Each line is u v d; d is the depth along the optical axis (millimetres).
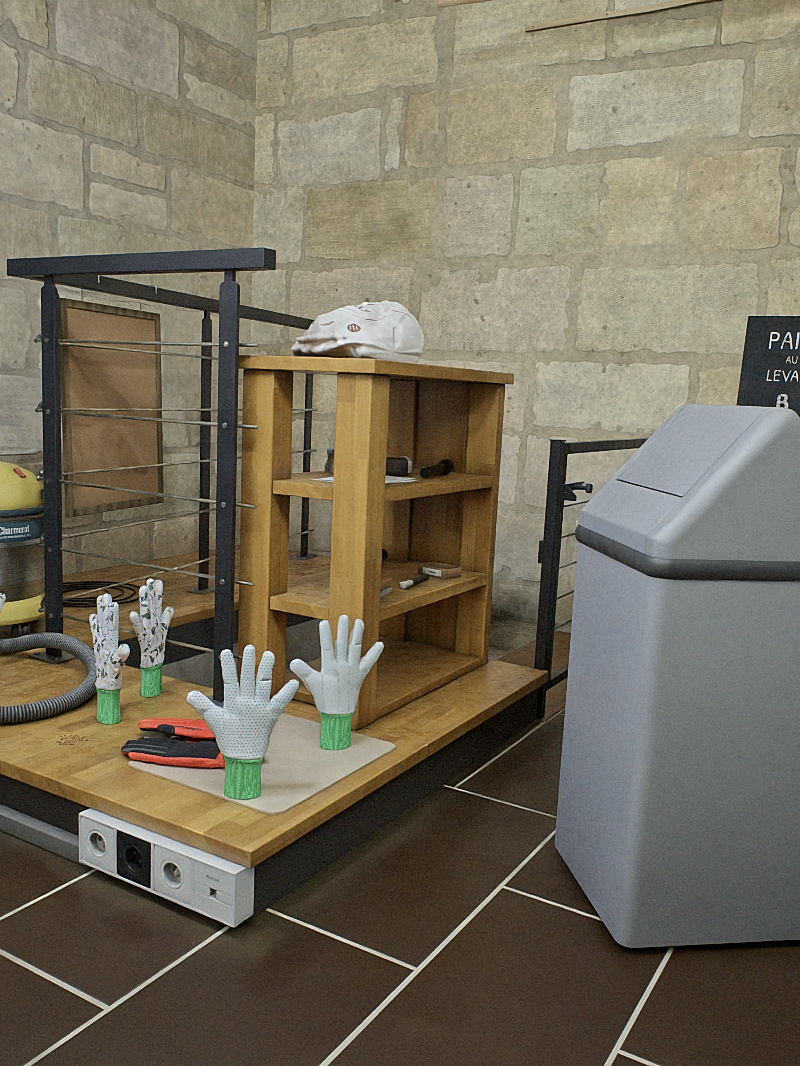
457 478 2259
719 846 1429
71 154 3157
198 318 3764
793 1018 1311
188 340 3732
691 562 1339
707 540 1342
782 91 2887
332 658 1806
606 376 3271
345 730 1833
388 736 1926
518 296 3404
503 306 3437
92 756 1750
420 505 2511
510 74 3324
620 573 1464
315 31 3721
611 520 1511
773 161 2921
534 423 3431
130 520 3592
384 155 3624
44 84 3032
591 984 1366
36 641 2278
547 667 2479
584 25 3170
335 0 3650
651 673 1368
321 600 2018
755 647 1383
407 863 1691
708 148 3016
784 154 2909
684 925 1443
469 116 3419
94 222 3269
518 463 3483
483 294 3473
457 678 2343
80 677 2206
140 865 1544
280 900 1548
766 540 1357
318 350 2051
